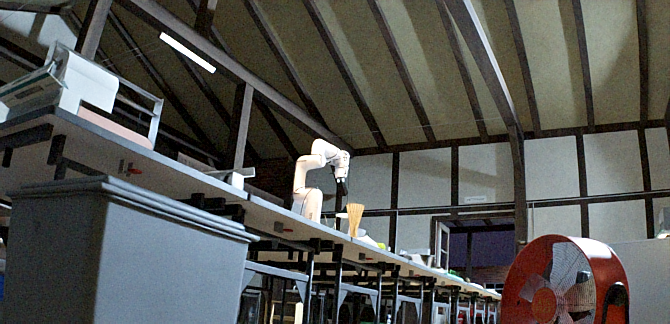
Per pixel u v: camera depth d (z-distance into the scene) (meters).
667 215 4.371
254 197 1.749
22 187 0.893
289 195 10.169
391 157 9.561
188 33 6.073
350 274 3.896
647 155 7.230
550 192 7.912
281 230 2.019
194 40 6.167
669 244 2.899
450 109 8.556
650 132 7.305
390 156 9.578
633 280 2.980
